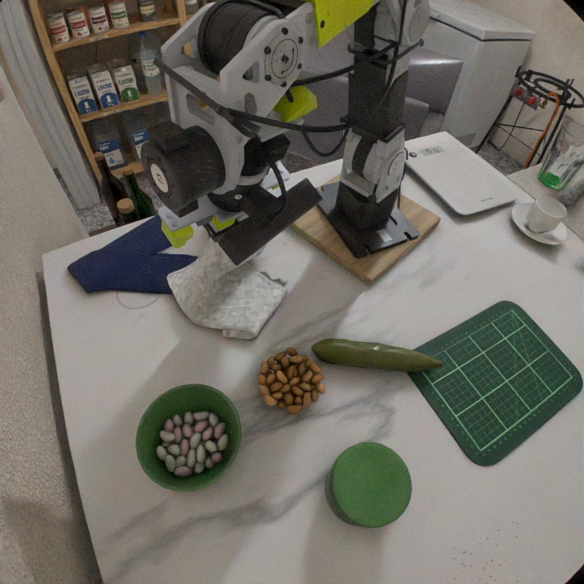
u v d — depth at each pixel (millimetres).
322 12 238
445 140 812
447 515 366
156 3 1672
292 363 454
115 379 453
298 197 363
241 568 336
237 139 250
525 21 1857
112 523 355
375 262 557
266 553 345
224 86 217
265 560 341
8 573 217
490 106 2096
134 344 484
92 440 407
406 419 431
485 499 374
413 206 638
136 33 1743
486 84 1920
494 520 360
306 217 615
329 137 1612
